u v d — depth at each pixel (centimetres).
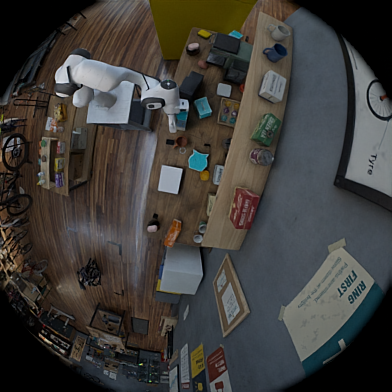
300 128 47.8
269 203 63.0
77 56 30.1
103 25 113.5
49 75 129.2
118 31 125.3
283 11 108.1
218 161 112.4
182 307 185.1
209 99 97.8
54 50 108.1
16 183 180.9
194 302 136.0
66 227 218.6
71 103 109.3
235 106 96.8
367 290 12.7
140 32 132.0
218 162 112.7
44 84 133.2
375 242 15.5
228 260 86.3
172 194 118.1
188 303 158.5
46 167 112.4
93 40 123.5
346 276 20.4
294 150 51.0
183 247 146.0
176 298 200.1
